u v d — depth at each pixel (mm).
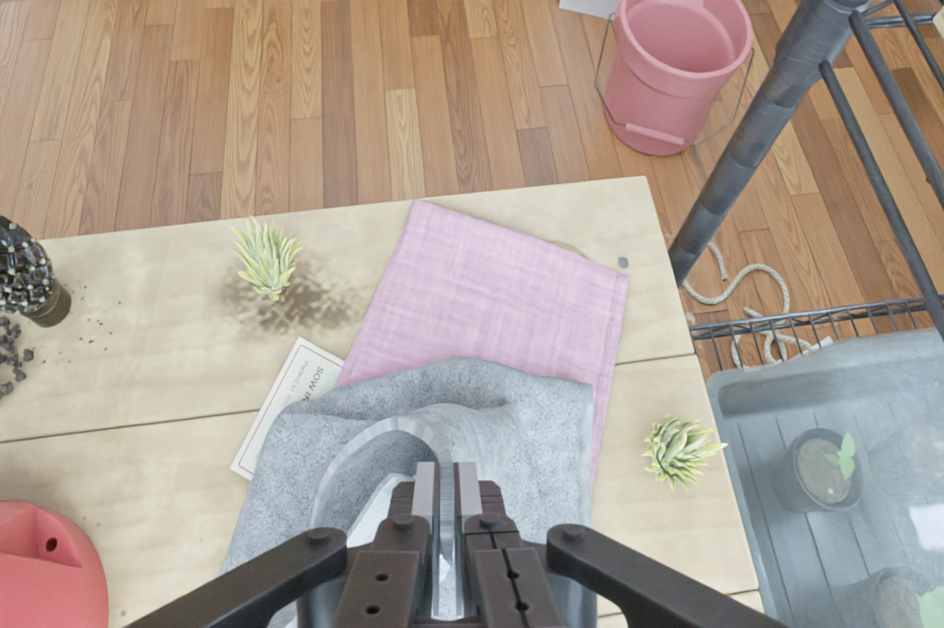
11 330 388
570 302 405
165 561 340
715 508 358
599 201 444
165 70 1550
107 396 378
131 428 370
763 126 365
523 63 1582
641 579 111
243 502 354
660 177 1445
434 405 248
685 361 395
